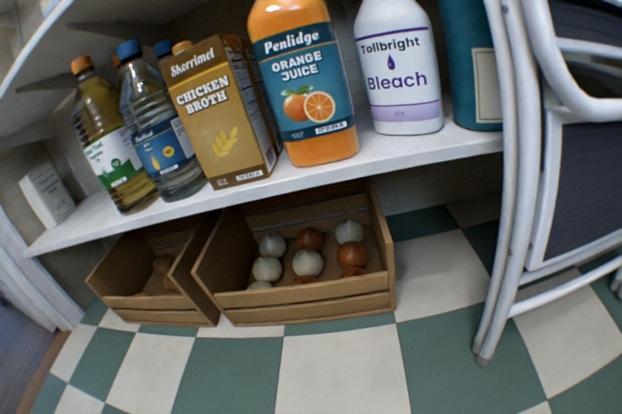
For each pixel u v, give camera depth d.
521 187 0.186
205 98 0.265
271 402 0.366
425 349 0.377
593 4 0.086
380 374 0.366
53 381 0.417
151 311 0.538
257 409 0.357
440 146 0.272
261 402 0.368
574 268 0.358
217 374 0.431
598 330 0.235
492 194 0.654
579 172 0.163
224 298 0.464
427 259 0.545
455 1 0.201
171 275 0.440
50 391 0.384
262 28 0.223
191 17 0.441
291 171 0.320
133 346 0.523
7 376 0.404
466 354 0.339
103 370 0.459
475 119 0.274
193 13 0.435
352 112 0.285
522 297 0.375
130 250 0.689
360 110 0.506
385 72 0.282
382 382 0.352
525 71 0.139
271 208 0.726
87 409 0.353
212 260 0.493
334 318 0.482
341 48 0.483
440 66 0.482
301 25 0.218
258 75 0.340
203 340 0.512
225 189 0.333
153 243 0.772
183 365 0.460
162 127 0.290
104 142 0.297
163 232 0.806
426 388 0.319
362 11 0.256
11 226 0.446
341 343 0.438
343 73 0.259
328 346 0.440
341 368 0.395
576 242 0.195
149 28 0.393
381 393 0.337
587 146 0.151
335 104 0.266
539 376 0.246
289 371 0.413
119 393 0.400
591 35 0.103
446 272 0.498
